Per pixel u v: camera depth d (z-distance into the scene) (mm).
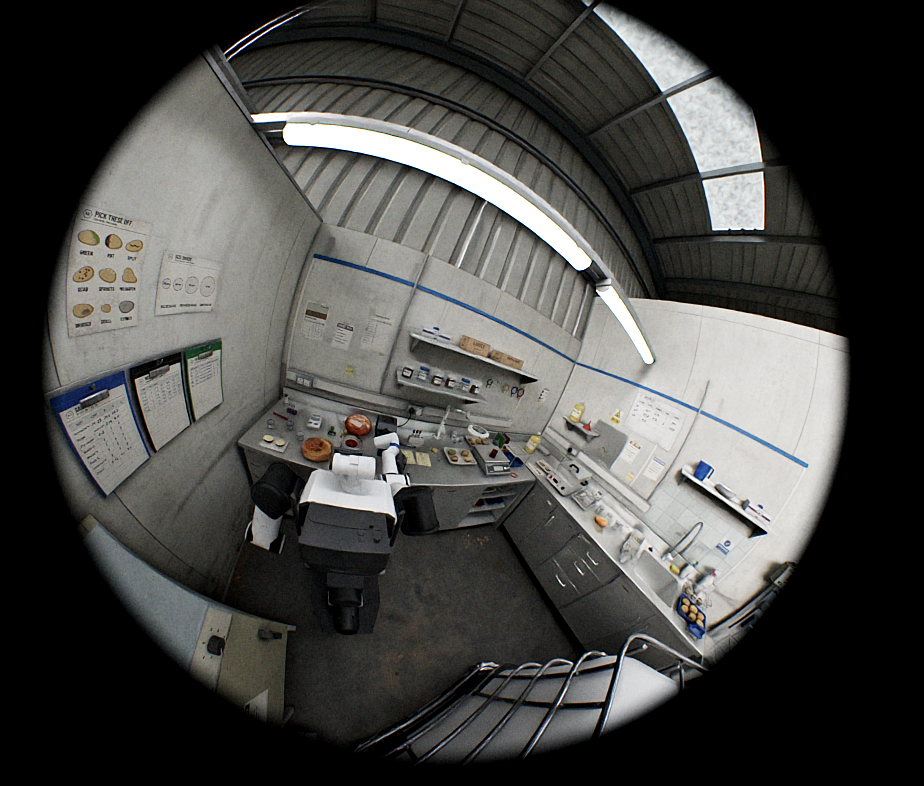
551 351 1913
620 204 1615
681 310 869
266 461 733
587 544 754
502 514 1586
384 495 444
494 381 1788
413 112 745
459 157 323
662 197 1005
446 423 1782
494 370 1759
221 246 306
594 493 1245
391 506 424
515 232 1484
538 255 1607
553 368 1996
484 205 1278
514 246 1542
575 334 2053
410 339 1458
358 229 1131
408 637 382
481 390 1782
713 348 563
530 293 1706
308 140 200
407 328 1426
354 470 400
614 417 1440
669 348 997
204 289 307
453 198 1255
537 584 872
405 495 462
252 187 278
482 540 1420
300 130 157
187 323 269
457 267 1416
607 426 1485
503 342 1700
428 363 1557
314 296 1144
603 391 1644
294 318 1142
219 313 433
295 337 1180
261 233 490
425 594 757
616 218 1767
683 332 858
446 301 1447
